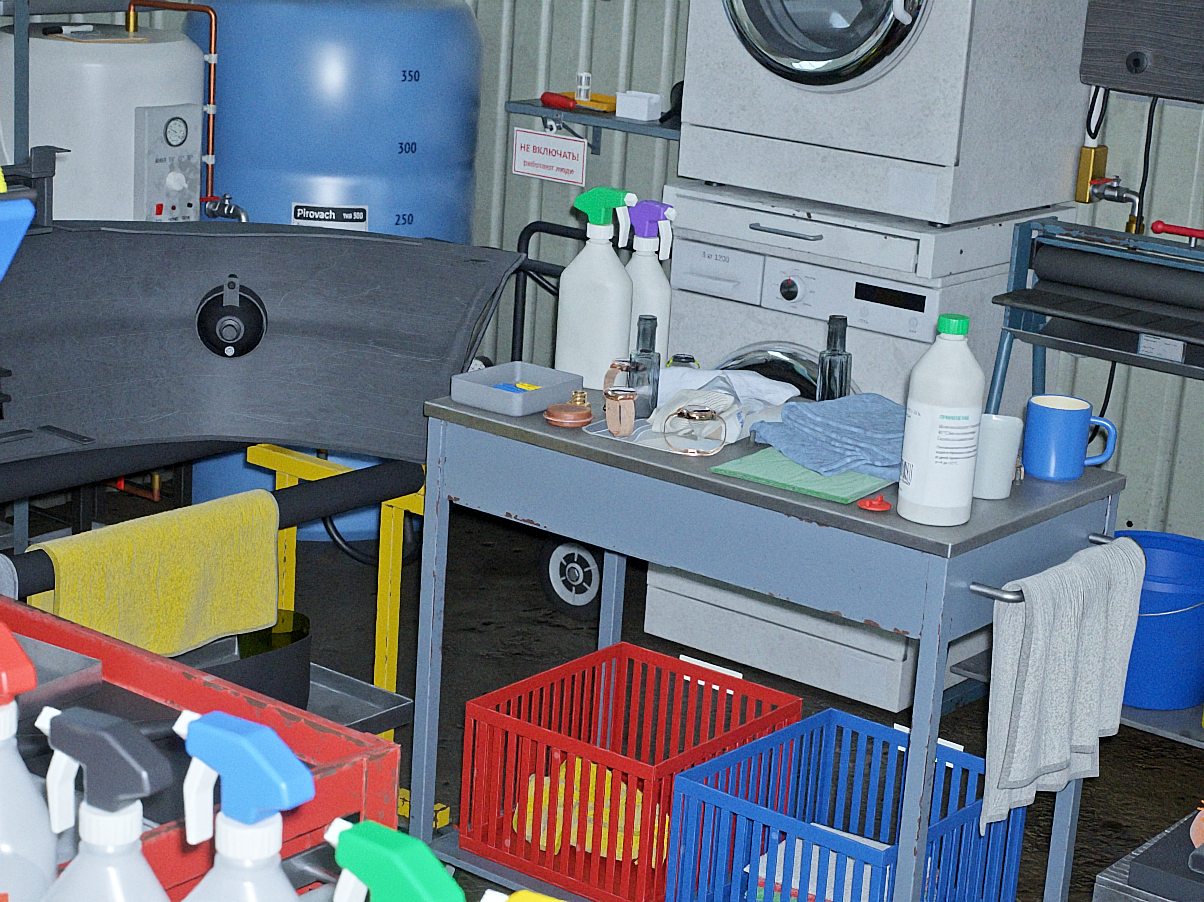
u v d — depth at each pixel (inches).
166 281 137.44
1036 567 117.00
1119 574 117.12
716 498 117.28
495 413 125.91
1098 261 172.69
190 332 138.79
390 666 143.87
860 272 175.02
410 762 166.40
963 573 111.10
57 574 117.72
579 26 213.54
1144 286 170.42
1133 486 187.87
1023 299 171.04
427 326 136.87
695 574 189.14
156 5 198.18
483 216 224.21
